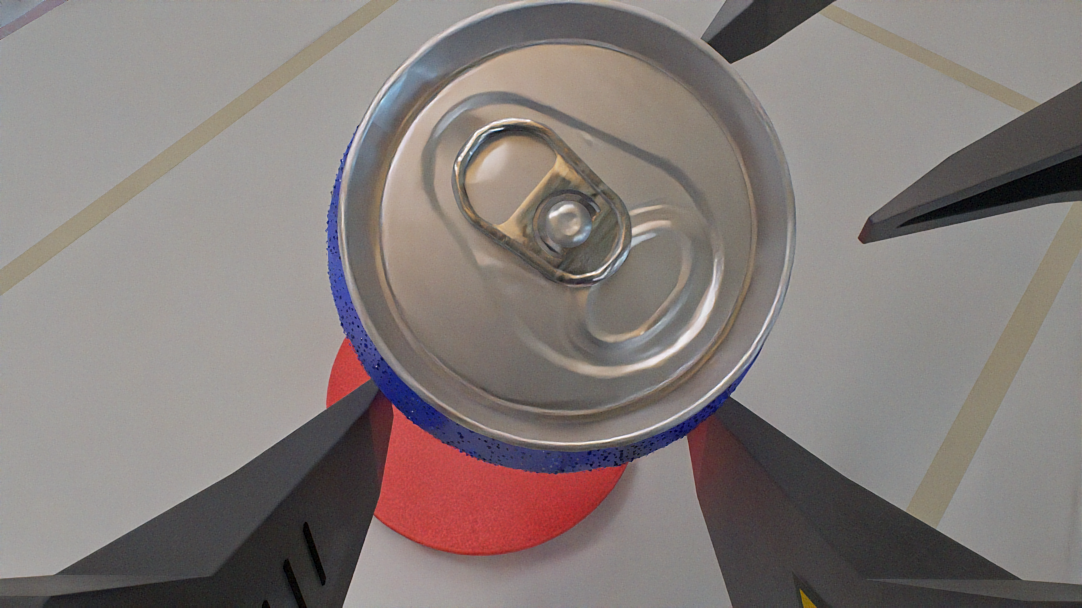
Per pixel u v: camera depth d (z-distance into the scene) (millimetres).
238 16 474
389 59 458
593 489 304
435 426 91
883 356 365
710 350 87
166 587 63
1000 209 124
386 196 83
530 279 84
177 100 437
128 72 447
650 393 84
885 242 399
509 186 85
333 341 362
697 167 85
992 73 466
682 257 85
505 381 83
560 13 83
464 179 84
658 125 85
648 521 323
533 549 316
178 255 384
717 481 108
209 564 72
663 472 334
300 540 89
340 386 323
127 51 456
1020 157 106
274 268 382
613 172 85
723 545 107
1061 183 124
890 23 486
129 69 448
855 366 362
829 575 77
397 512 297
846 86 457
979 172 108
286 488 86
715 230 85
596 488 304
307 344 361
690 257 85
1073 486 335
